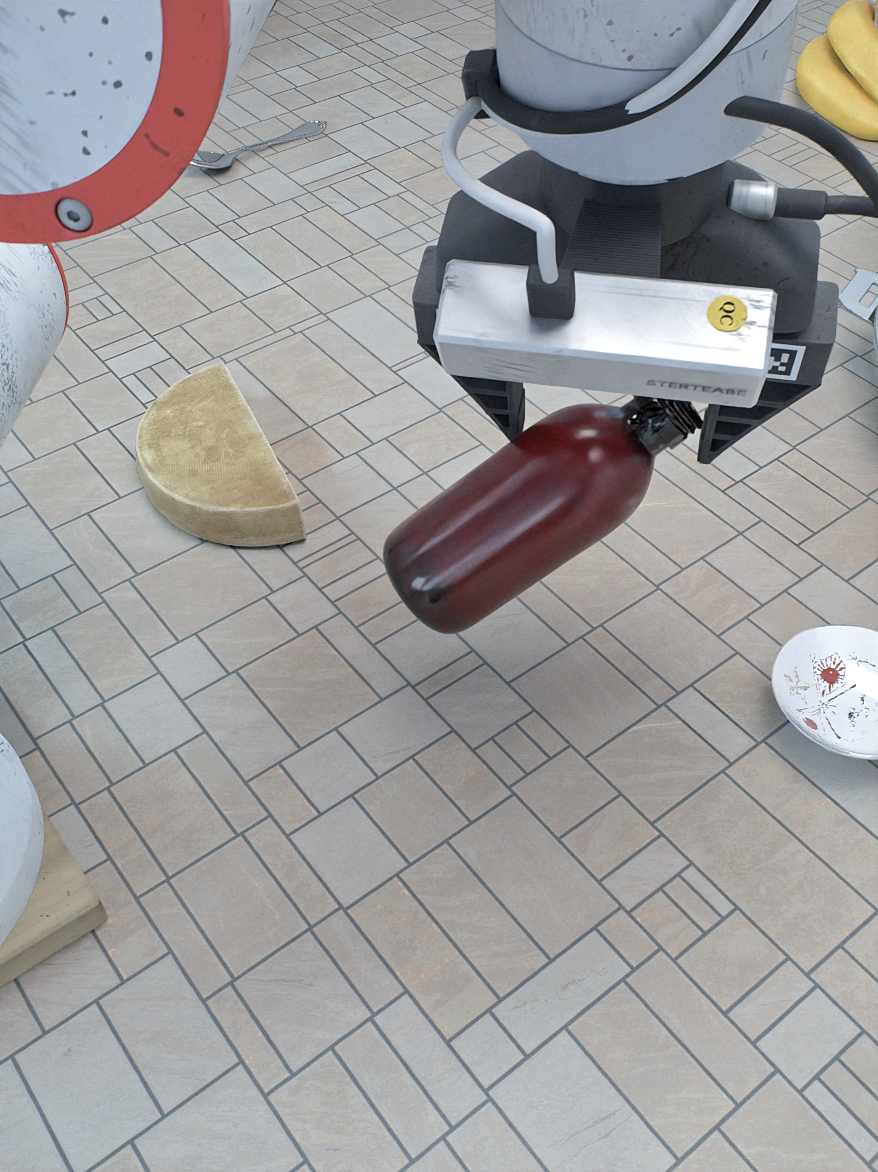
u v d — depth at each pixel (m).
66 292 0.483
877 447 0.669
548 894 0.476
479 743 0.527
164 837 0.493
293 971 0.453
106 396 0.697
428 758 0.521
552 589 0.592
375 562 0.604
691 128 0.290
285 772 0.516
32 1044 0.433
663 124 0.288
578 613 0.581
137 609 0.581
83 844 0.491
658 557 0.607
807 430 0.679
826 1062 0.430
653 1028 0.438
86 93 0.164
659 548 0.612
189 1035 0.436
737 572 0.600
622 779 0.514
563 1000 0.445
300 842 0.492
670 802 0.506
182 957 0.457
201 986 0.449
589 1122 0.415
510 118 0.300
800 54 1.035
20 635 0.569
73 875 0.461
